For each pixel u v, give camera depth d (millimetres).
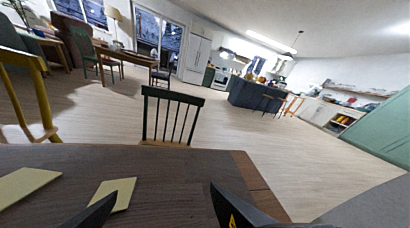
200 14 3993
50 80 1975
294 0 2154
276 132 2712
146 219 238
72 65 2462
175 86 3797
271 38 4160
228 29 4574
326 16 2380
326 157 2292
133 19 3988
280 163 1703
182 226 243
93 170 290
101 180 276
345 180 1812
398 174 2518
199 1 3157
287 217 324
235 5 2788
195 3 3343
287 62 5545
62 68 2510
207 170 377
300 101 4634
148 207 254
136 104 2042
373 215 451
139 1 3776
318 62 4843
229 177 378
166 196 280
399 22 2307
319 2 2088
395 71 3381
